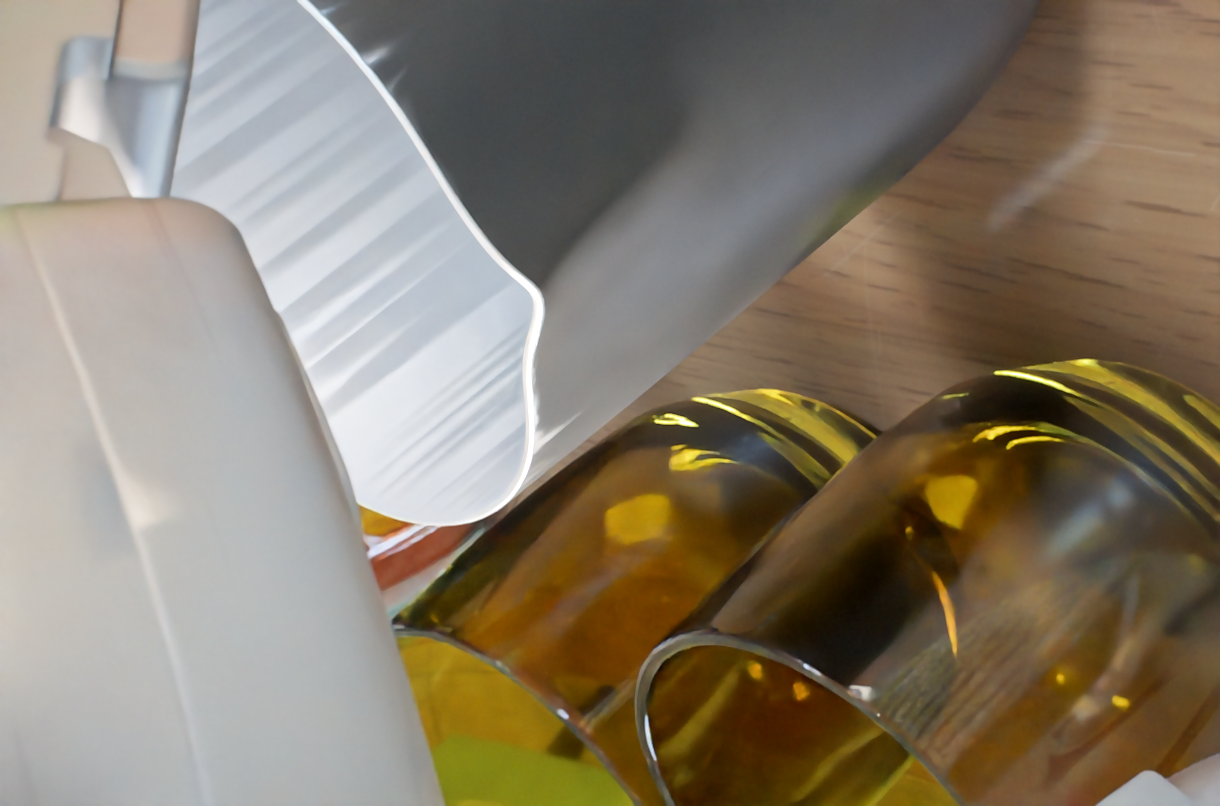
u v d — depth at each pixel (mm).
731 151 347
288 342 187
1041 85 423
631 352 350
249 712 163
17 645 160
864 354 493
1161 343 439
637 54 336
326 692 167
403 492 383
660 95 338
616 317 342
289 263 405
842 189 371
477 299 410
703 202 346
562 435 350
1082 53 413
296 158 409
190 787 159
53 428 170
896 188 460
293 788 162
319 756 164
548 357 333
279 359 183
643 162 335
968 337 470
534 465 350
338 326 404
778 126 352
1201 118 404
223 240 189
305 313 403
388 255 411
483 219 320
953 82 380
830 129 361
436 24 324
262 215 405
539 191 326
